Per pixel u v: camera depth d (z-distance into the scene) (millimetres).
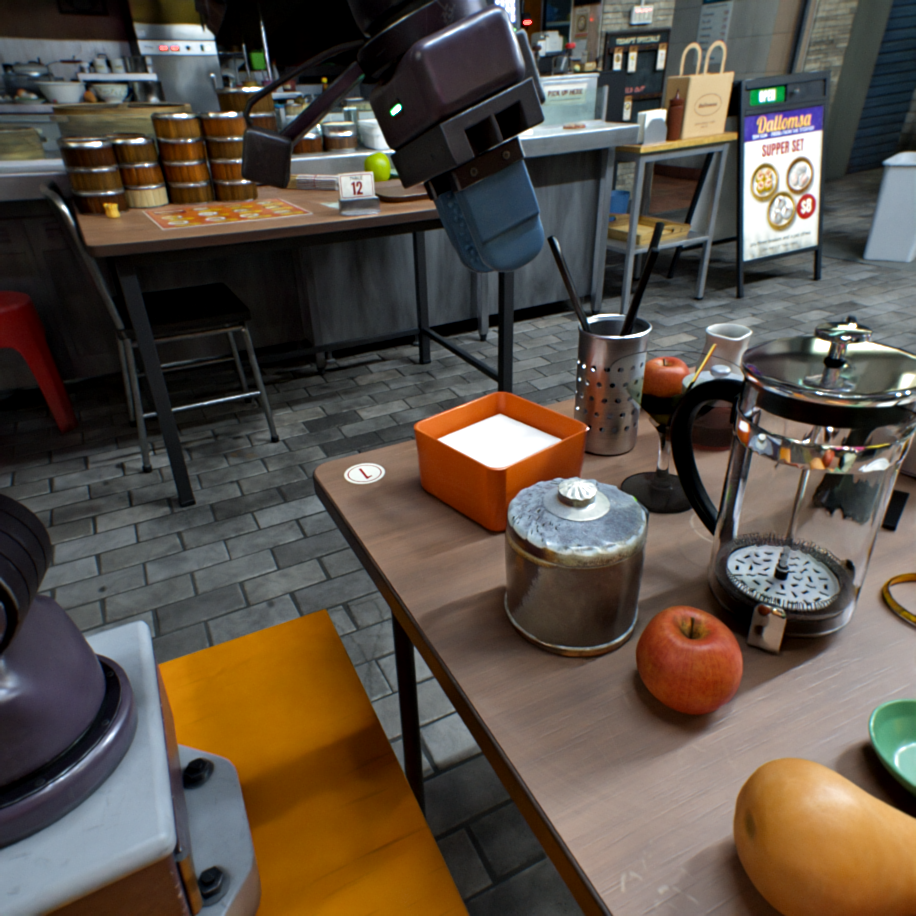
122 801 437
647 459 761
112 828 422
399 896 555
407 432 2528
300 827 606
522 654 516
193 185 2177
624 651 516
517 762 438
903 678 491
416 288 2963
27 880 401
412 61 334
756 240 3684
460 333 3458
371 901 553
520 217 387
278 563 1875
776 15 6051
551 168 3189
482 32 336
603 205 3315
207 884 514
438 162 364
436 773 1306
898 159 4180
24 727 408
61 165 2388
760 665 502
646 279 653
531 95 351
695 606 556
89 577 1863
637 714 467
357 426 2586
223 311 2265
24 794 416
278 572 1840
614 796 418
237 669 765
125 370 2541
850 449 432
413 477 746
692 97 3232
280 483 2240
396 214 2000
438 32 334
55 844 417
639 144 3221
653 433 814
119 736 456
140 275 2786
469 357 2696
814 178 3759
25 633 430
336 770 651
